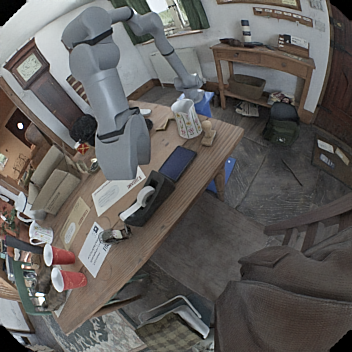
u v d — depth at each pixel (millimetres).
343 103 587
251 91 1134
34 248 367
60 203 508
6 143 2581
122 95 202
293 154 1049
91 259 352
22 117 2846
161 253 588
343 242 72
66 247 401
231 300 215
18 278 273
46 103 1138
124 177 242
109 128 216
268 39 698
